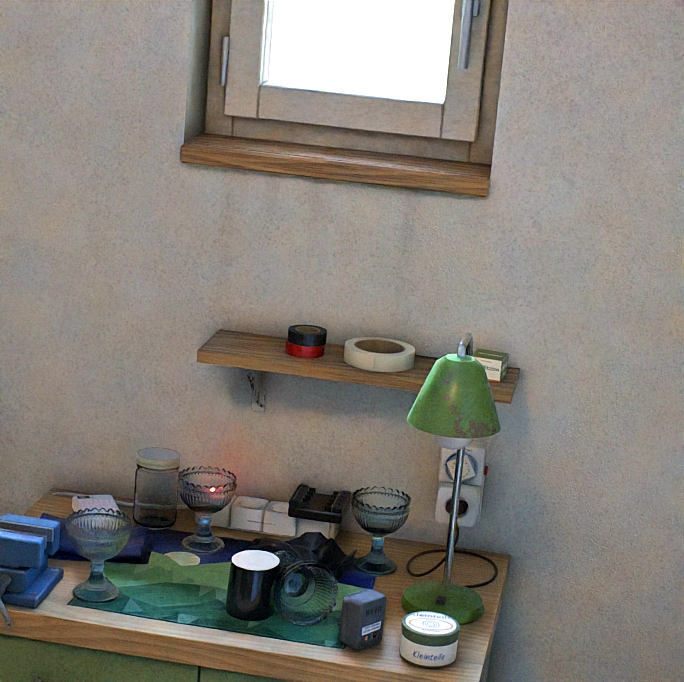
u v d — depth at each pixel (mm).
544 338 2720
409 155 2813
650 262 2658
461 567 2752
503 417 2765
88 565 2638
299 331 2700
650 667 2824
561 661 2851
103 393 2888
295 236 2756
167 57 2723
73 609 2480
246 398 2842
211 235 2783
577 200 2656
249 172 2745
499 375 2648
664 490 2745
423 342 2760
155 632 2429
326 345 2776
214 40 2827
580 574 2807
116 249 2820
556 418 2749
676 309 2669
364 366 2658
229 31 2795
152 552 2705
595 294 2687
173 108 2742
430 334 2754
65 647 2475
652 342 2689
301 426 2835
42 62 2765
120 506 2887
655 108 2599
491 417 2348
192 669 2445
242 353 2690
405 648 2399
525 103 2634
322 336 2698
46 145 2798
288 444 2848
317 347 2696
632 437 2733
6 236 2851
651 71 2587
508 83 2632
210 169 2756
